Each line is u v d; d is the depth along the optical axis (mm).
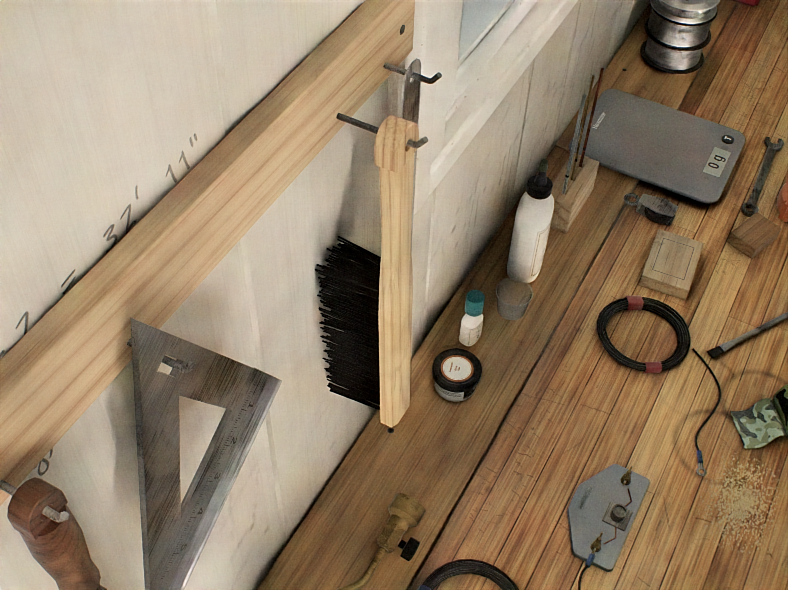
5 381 448
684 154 1349
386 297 731
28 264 452
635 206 1305
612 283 1215
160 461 552
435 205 994
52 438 489
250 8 537
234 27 531
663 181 1312
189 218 526
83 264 491
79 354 482
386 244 696
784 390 1060
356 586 939
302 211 707
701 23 1430
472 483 1028
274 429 830
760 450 1061
